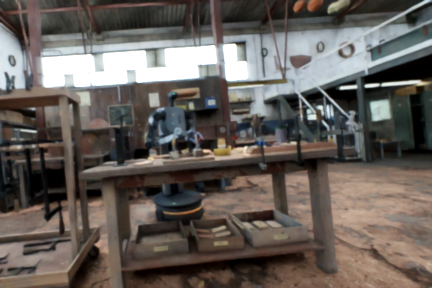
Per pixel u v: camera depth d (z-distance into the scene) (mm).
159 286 1037
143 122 3561
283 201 1369
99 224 1997
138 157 1379
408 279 946
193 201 1778
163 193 2081
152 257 1054
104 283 1094
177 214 1709
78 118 1258
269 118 6751
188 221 1731
